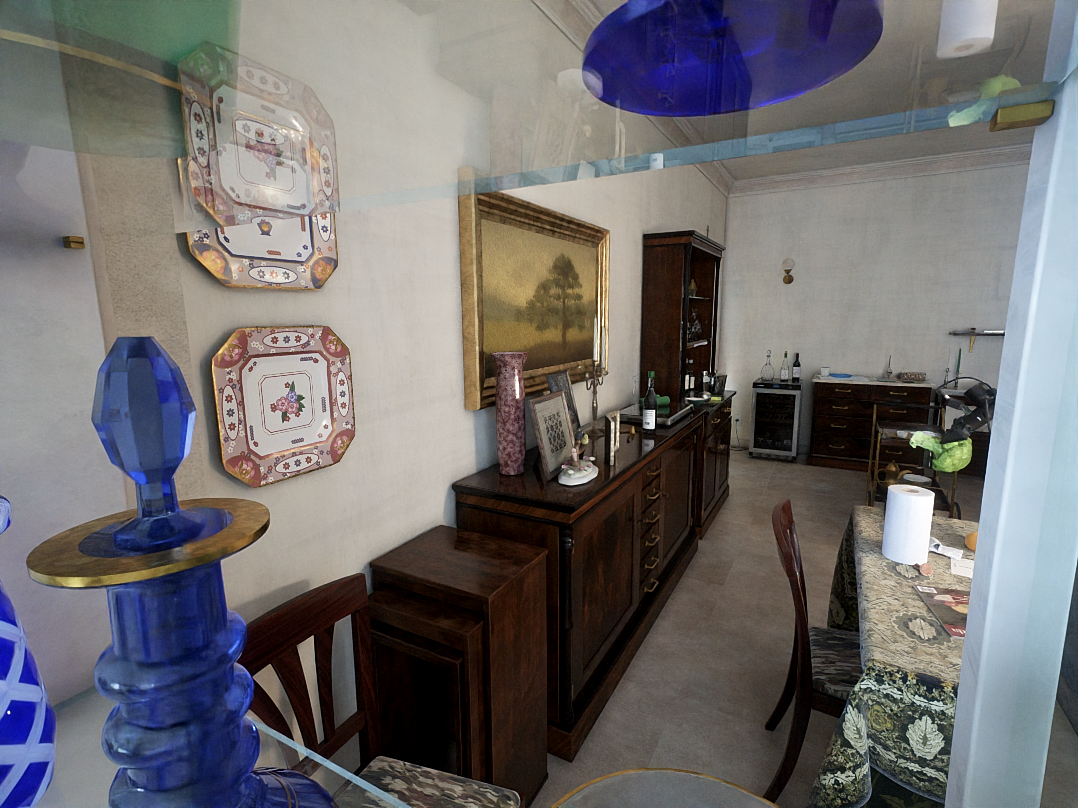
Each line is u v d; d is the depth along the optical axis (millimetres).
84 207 589
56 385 571
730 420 4530
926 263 5275
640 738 2025
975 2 2587
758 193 5874
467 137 1929
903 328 5439
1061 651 208
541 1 2273
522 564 1617
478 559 1652
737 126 4215
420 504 1851
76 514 595
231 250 1203
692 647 2567
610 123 3040
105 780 641
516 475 2068
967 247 5112
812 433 5561
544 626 1749
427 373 1832
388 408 1684
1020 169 4863
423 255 1772
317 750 1247
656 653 2523
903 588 1607
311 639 1494
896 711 1239
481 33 1958
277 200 1301
